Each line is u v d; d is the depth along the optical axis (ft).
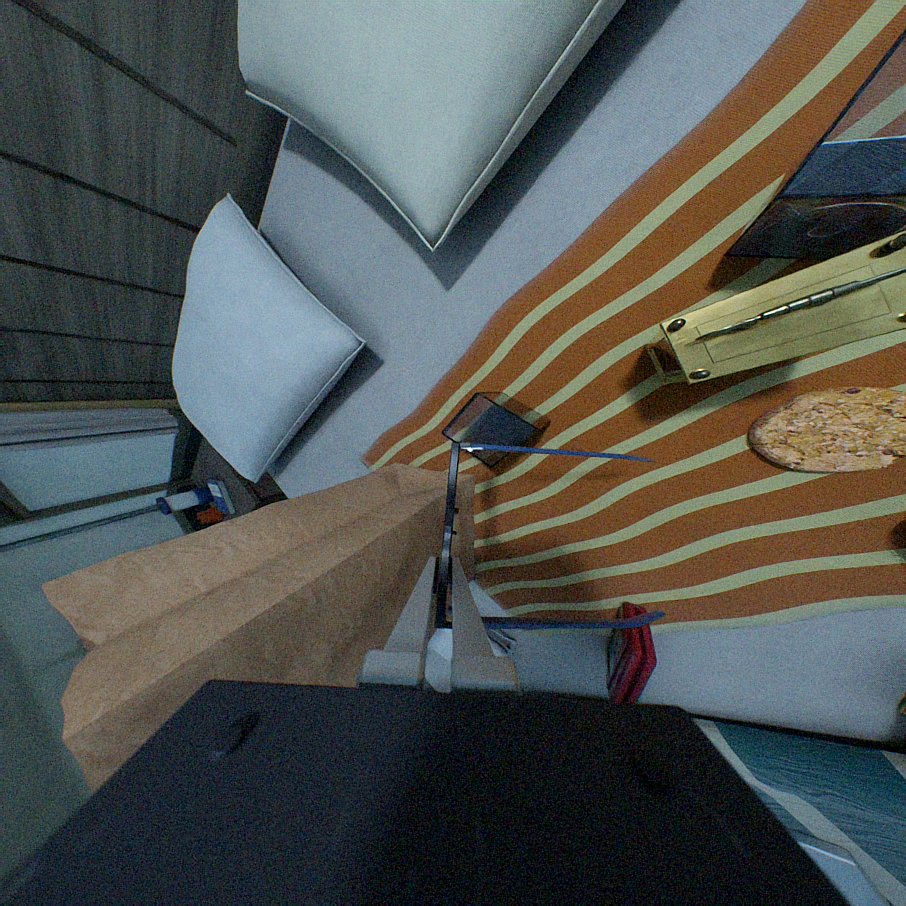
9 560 3.871
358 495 1.084
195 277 1.287
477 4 0.514
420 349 1.216
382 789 0.167
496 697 0.227
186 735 0.195
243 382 1.341
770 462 0.733
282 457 2.233
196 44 0.997
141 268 1.525
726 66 0.587
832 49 0.517
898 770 0.731
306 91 0.785
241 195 1.448
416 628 0.338
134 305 1.677
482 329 1.033
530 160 0.811
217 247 1.210
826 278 0.424
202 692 0.228
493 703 0.222
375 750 0.188
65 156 1.078
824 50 0.521
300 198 1.311
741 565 0.835
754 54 0.565
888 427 0.587
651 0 0.612
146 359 2.047
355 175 1.123
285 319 1.139
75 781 3.128
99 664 0.406
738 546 0.825
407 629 0.336
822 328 0.440
